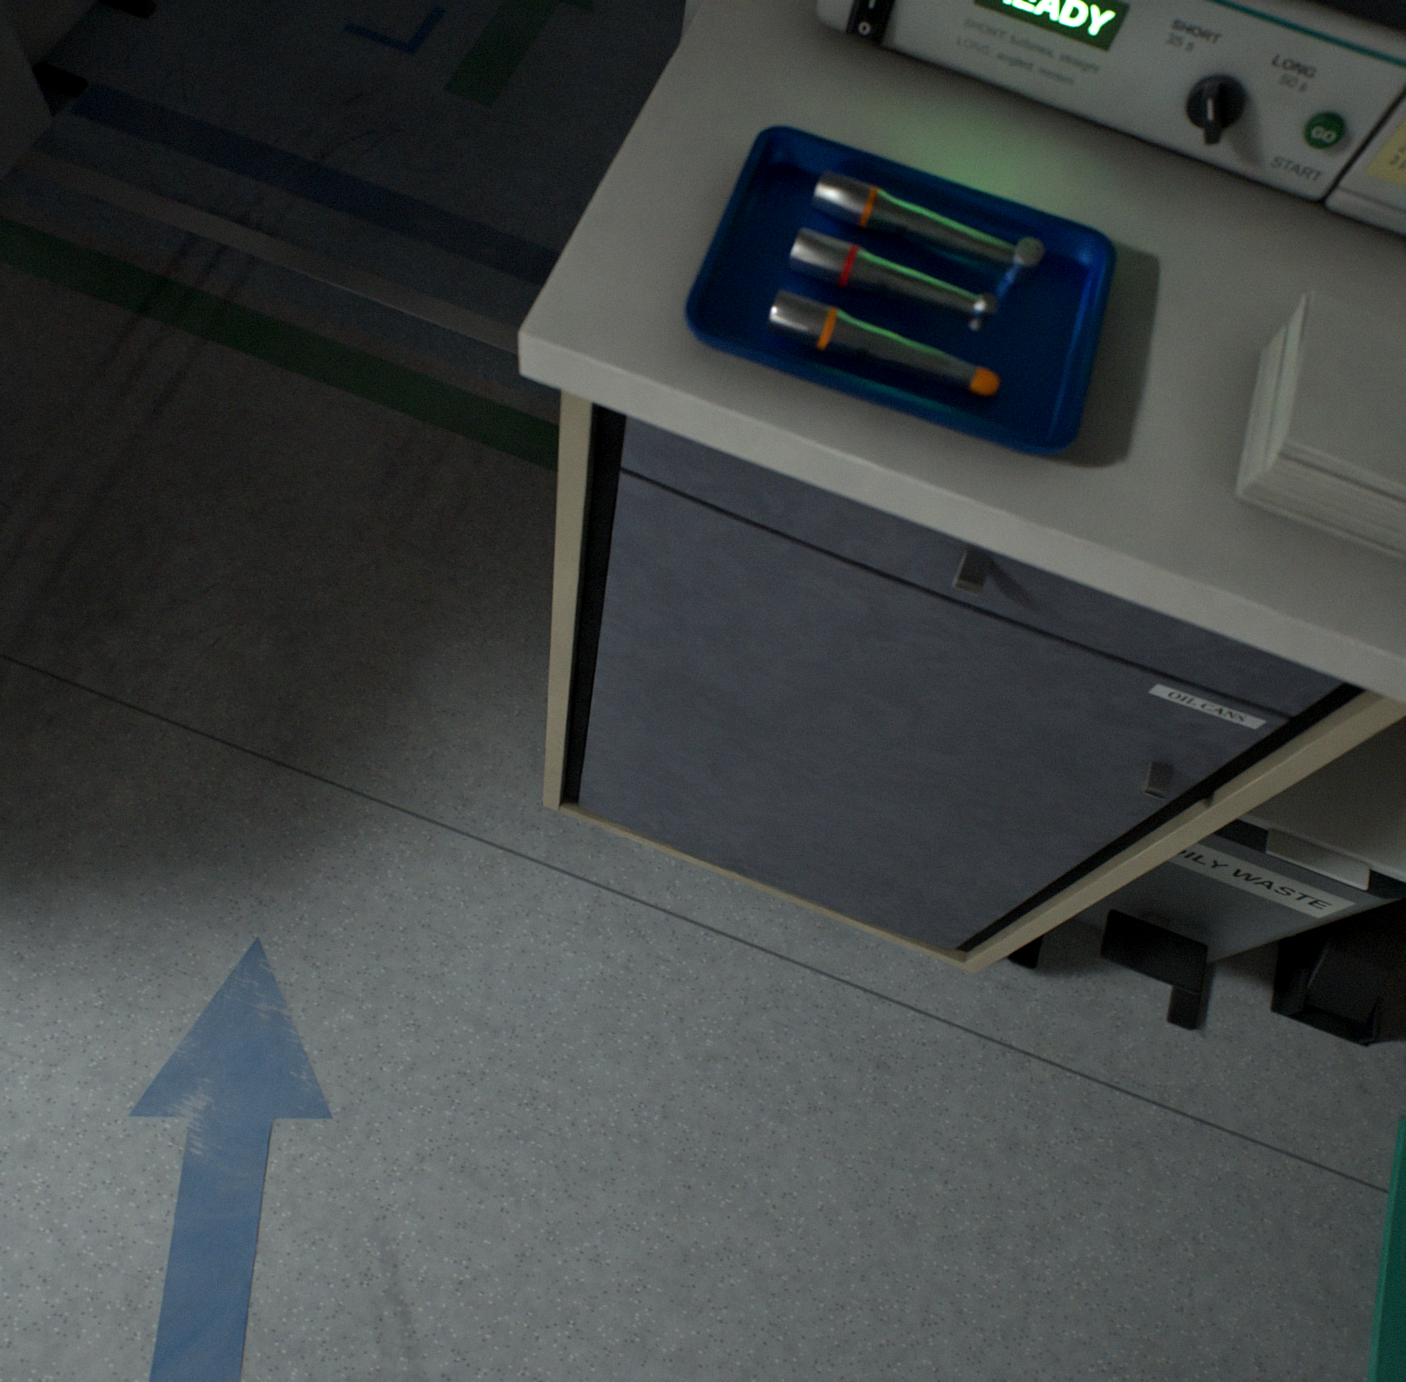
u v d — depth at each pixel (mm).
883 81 655
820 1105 1299
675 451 693
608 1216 1228
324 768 1386
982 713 822
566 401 684
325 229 1716
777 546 735
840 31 668
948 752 887
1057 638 721
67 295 1615
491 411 1622
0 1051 1220
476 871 1358
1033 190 635
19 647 1401
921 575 708
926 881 1123
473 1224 1209
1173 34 595
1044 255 612
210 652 1428
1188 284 620
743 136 624
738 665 884
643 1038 1305
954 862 1062
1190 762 792
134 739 1373
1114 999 1390
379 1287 1176
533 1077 1274
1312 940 1445
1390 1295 1278
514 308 1701
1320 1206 1320
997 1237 1266
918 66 664
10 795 1329
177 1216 1178
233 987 1274
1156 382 589
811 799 1047
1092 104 640
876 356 557
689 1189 1248
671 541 775
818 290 583
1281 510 561
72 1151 1191
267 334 1628
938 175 630
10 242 1639
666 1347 1185
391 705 1429
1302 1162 1338
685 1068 1297
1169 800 846
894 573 716
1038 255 583
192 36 1842
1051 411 570
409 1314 1169
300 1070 1248
